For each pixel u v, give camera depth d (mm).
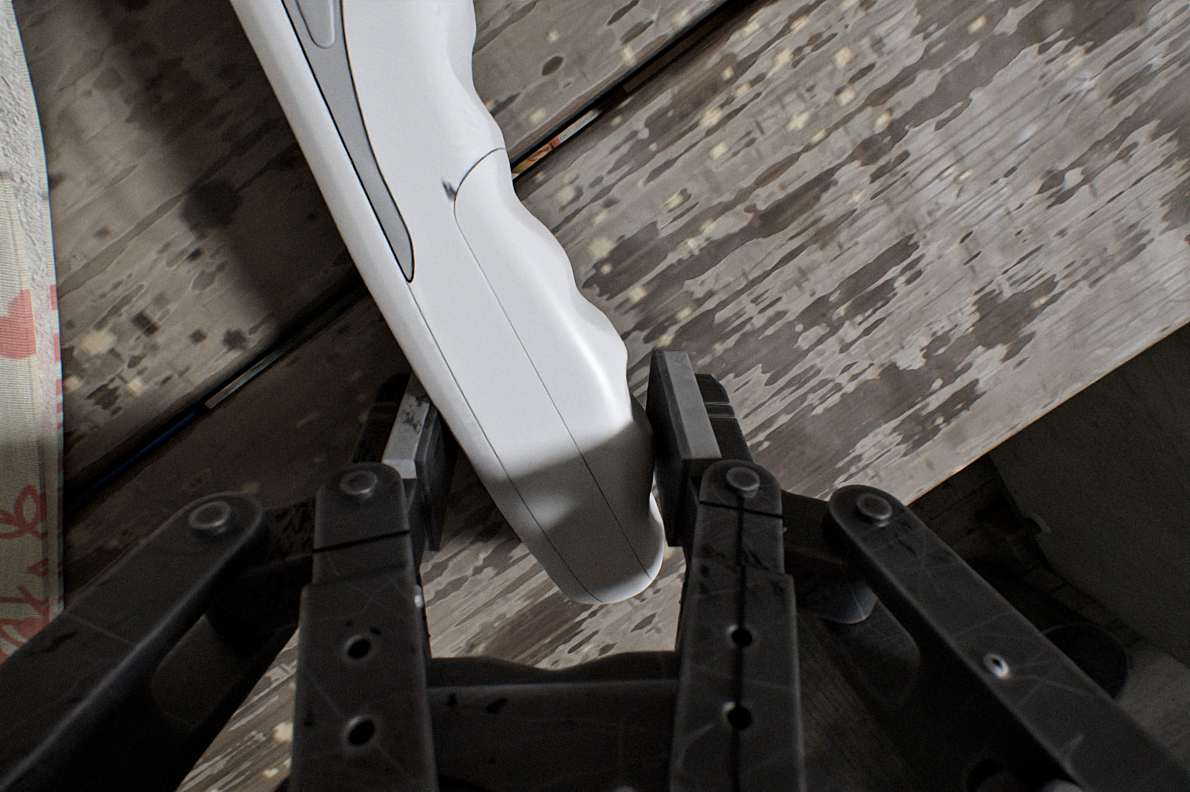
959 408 162
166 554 80
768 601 72
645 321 145
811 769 63
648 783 61
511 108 129
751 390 154
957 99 139
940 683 76
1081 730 66
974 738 73
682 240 141
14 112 117
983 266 151
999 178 145
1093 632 1132
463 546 157
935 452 165
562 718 66
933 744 79
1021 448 929
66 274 129
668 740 64
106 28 117
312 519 92
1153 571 827
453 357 104
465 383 106
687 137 135
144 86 121
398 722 59
